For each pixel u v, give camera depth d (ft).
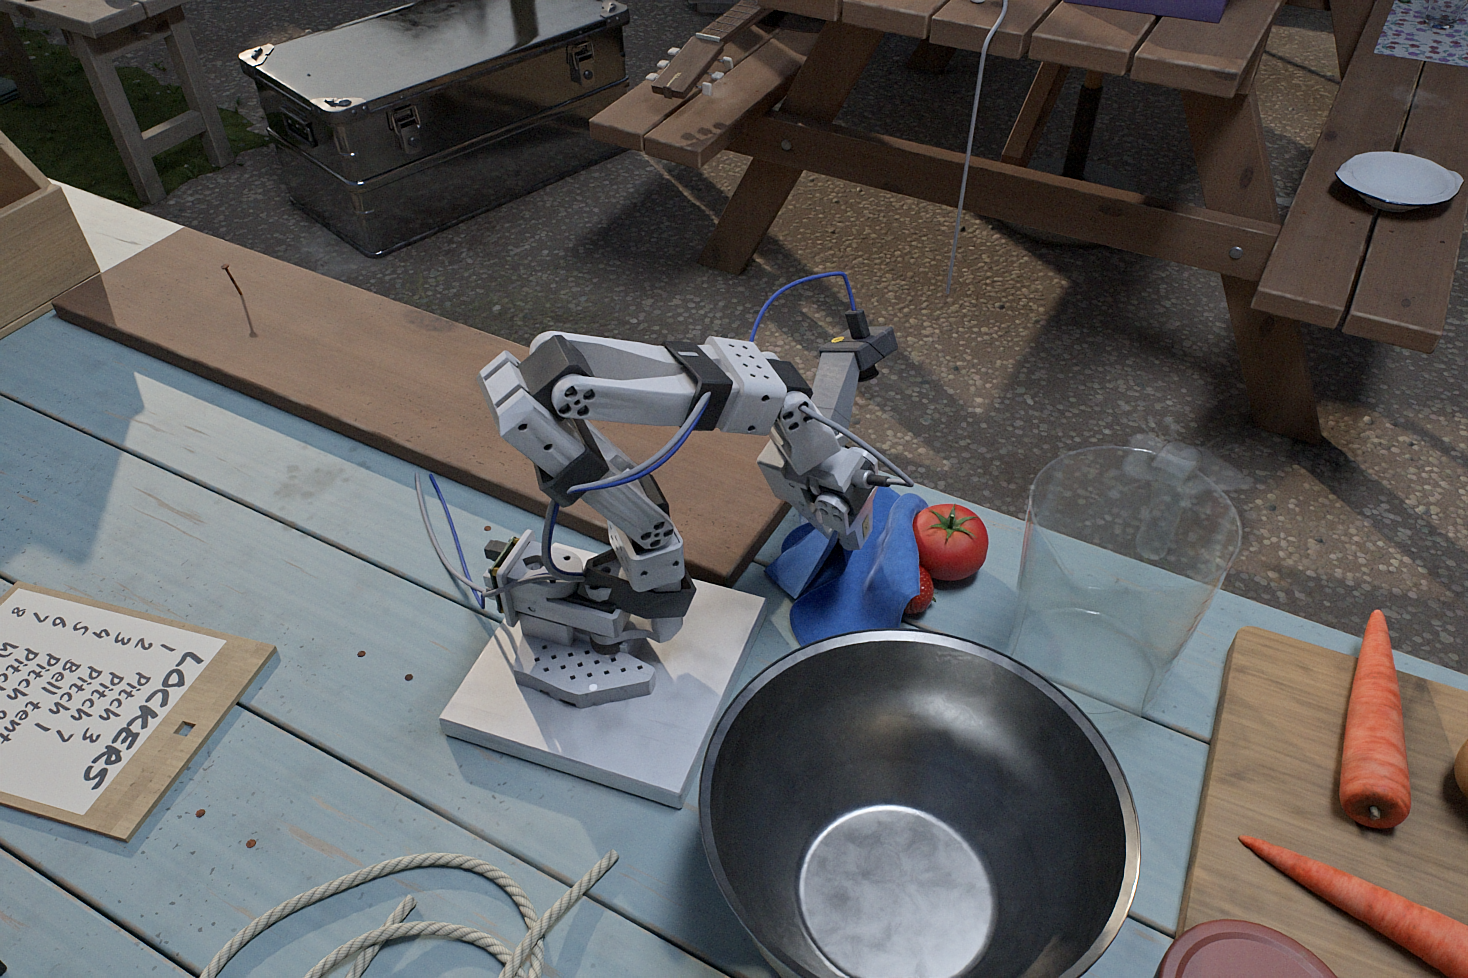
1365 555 6.130
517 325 7.769
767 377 2.042
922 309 7.868
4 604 2.633
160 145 8.898
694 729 2.310
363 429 3.014
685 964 2.020
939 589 2.661
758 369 2.049
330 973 2.017
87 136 9.841
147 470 2.991
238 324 3.360
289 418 3.143
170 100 10.356
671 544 2.192
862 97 10.343
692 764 2.252
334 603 2.647
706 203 8.969
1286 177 9.156
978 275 8.174
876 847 2.174
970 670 2.128
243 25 11.634
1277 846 2.072
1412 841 2.110
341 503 2.893
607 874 2.145
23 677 2.479
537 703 2.361
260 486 2.942
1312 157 6.377
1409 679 2.376
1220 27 5.229
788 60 7.434
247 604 2.647
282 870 2.160
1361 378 7.249
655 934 2.082
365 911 2.099
